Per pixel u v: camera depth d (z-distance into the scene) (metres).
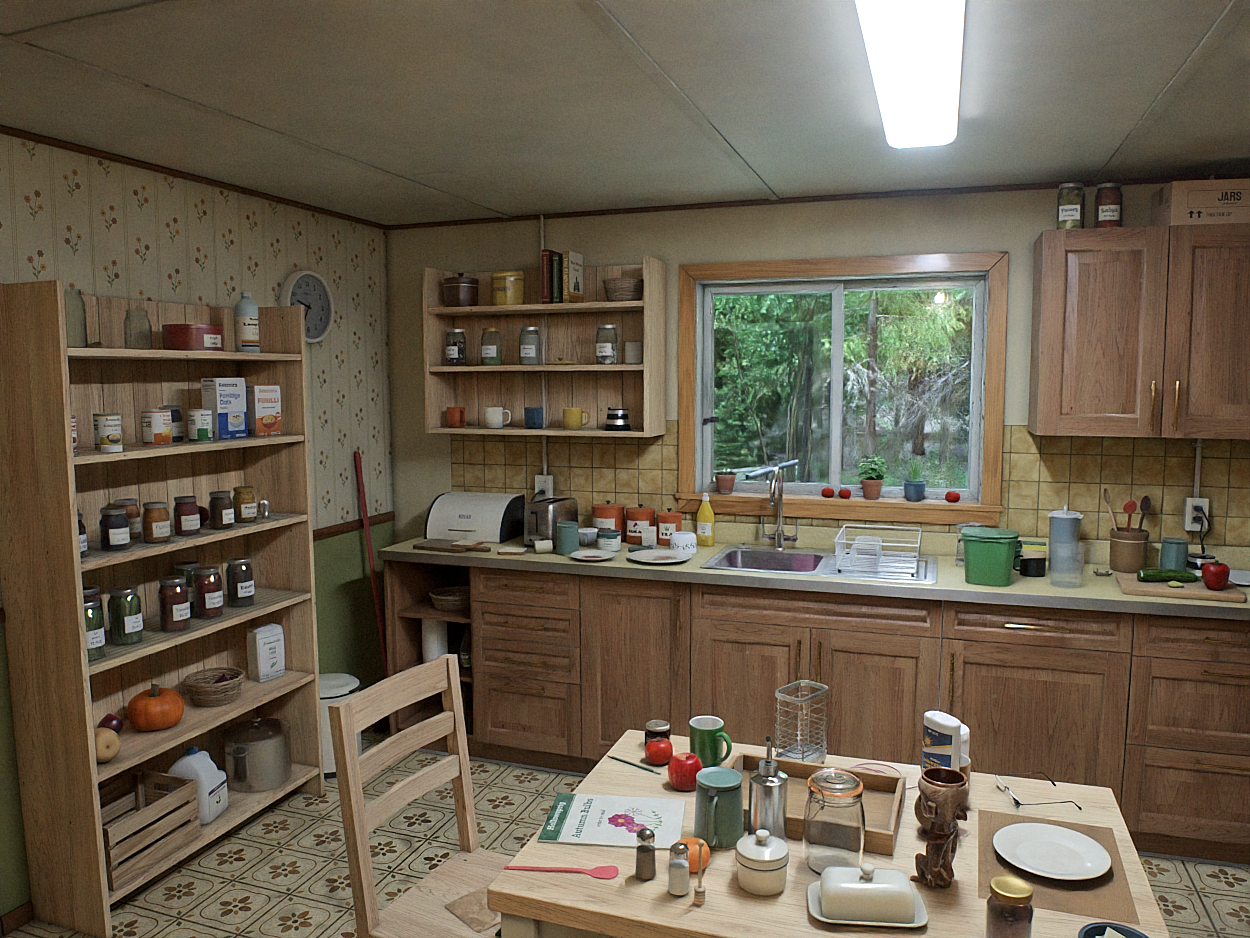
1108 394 3.084
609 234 3.965
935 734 1.740
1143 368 3.039
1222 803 2.860
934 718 1.747
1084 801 1.841
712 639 3.384
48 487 2.450
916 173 3.229
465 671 3.866
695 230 3.838
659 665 3.460
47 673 2.525
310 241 3.811
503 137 2.736
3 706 2.570
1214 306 2.950
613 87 2.264
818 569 3.361
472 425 4.263
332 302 3.892
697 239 3.839
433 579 4.142
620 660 3.512
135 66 2.053
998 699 3.063
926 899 1.501
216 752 3.361
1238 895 2.751
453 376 4.254
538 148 2.873
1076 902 1.476
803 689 3.283
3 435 2.491
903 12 1.617
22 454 2.472
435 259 4.259
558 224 4.039
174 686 3.164
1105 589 3.018
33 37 1.839
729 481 3.899
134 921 2.657
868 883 1.445
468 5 1.749
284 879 2.904
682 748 2.138
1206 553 3.298
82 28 1.801
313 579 3.422
